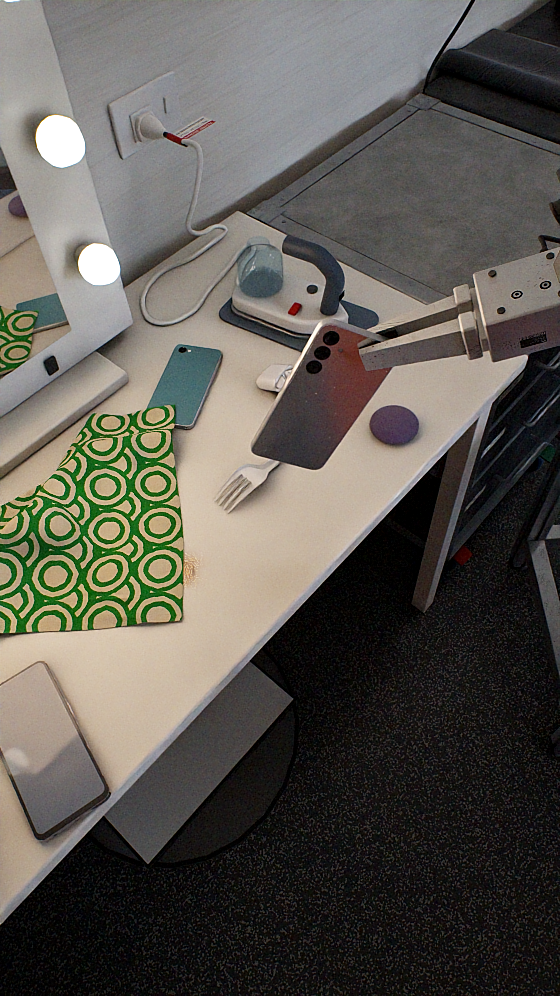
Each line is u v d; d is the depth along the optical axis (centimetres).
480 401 90.2
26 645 73.9
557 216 47.3
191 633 73.8
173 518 82.0
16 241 77.4
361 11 117.0
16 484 86.1
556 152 121.8
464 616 154.2
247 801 134.1
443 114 130.7
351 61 121.8
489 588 157.8
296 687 146.9
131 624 74.5
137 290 105.8
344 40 117.7
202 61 98.2
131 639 73.8
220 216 117.9
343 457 86.1
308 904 124.5
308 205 116.4
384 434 86.1
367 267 106.6
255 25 101.8
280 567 77.8
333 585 160.0
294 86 114.6
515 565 157.5
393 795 134.1
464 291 55.6
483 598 156.4
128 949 122.0
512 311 51.9
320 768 137.5
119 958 121.3
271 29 104.5
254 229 113.1
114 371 93.5
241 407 91.5
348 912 123.6
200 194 111.7
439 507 123.0
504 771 135.6
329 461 85.8
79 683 71.3
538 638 150.6
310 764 138.0
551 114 130.5
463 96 135.7
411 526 146.3
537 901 123.2
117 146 95.0
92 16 82.9
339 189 118.6
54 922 124.8
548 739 138.6
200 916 124.3
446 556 145.4
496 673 146.6
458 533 148.6
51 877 128.9
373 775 136.3
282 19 105.1
